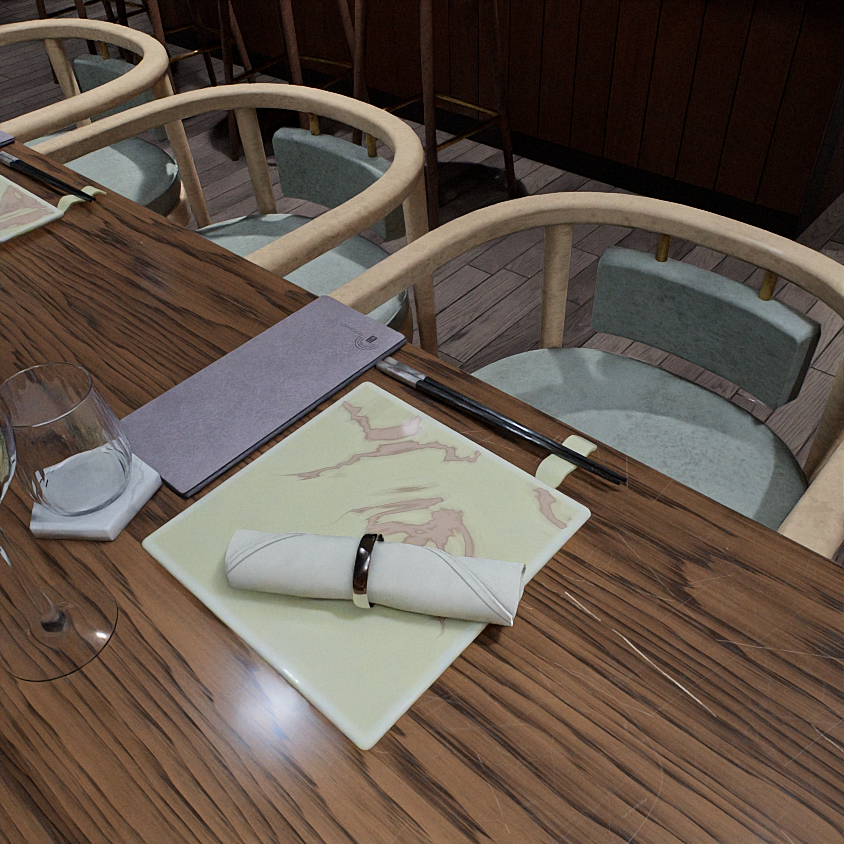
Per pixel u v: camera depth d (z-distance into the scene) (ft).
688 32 6.616
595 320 3.649
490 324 6.440
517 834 1.290
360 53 6.953
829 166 6.899
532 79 7.893
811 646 1.506
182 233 2.767
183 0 11.011
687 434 3.354
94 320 2.409
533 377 3.674
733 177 7.043
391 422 1.955
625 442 3.338
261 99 4.497
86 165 5.569
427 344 4.632
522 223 3.368
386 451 1.883
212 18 10.796
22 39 5.614
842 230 7.199
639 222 3.333
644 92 7.170
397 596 1.489
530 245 7.283
